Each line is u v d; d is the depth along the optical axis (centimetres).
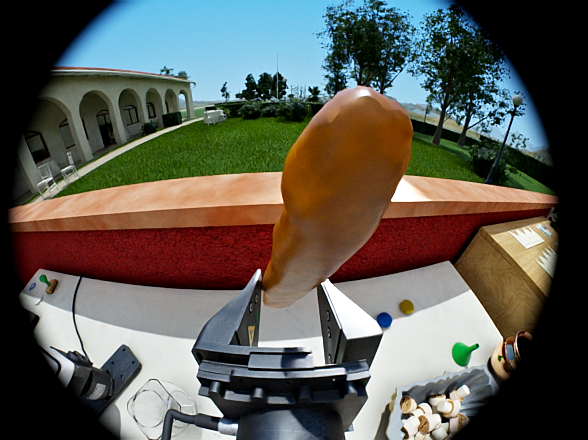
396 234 37.4
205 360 6.9
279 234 7.5
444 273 41.7
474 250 40.2
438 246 43.2
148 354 25.2
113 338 25.6
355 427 16.9
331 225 5.5
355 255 40.0
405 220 35.0
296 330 32.9
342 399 5.3
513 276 25.5
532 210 42.8
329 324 10.2
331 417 5.4
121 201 29.6
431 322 30.7
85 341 22.5
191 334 30.6
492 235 34.3
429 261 47.5
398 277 42.5
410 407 15.8
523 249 28.1
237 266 38.6
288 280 10.3
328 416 5.4
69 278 34.6
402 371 23.6
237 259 37.2
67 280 33.8
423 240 40.3
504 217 41.0
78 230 28.6
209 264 37.7
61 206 28.8
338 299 10.4
